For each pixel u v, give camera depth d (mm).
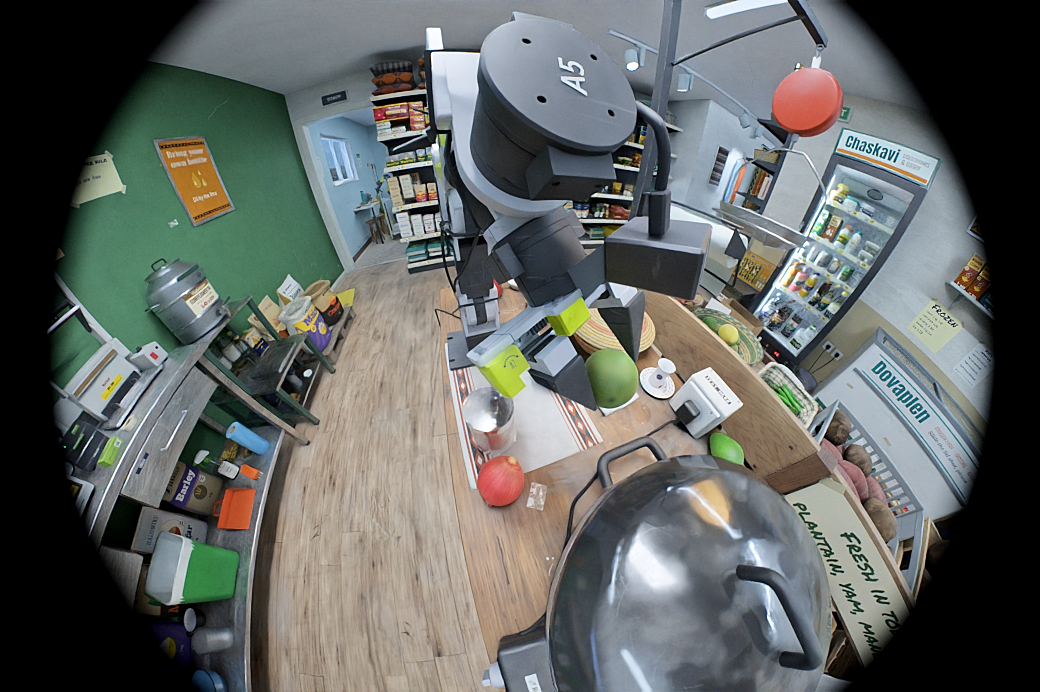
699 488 205
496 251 120
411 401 1334
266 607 387
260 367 924
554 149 53
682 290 77
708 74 1100
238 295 1022
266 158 1120
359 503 865
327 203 2110
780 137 1240
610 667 92
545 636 146
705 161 2199
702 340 429
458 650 469
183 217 527
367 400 1316
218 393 779
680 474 232
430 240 2601
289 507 766
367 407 1278
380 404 1302
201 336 596
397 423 1216
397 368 1526
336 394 1330
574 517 288
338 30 599
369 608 535
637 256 82
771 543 127
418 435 1172
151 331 405
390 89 1263
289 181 1492
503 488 265
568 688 90
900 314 531
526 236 118
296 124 1342
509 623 183
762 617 77
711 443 337
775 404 278
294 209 1632
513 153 62
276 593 452
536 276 130
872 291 719
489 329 487
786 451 253
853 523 116
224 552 344
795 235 386
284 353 1014
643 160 483
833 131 589
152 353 320
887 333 624
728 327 514
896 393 443
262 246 1248
